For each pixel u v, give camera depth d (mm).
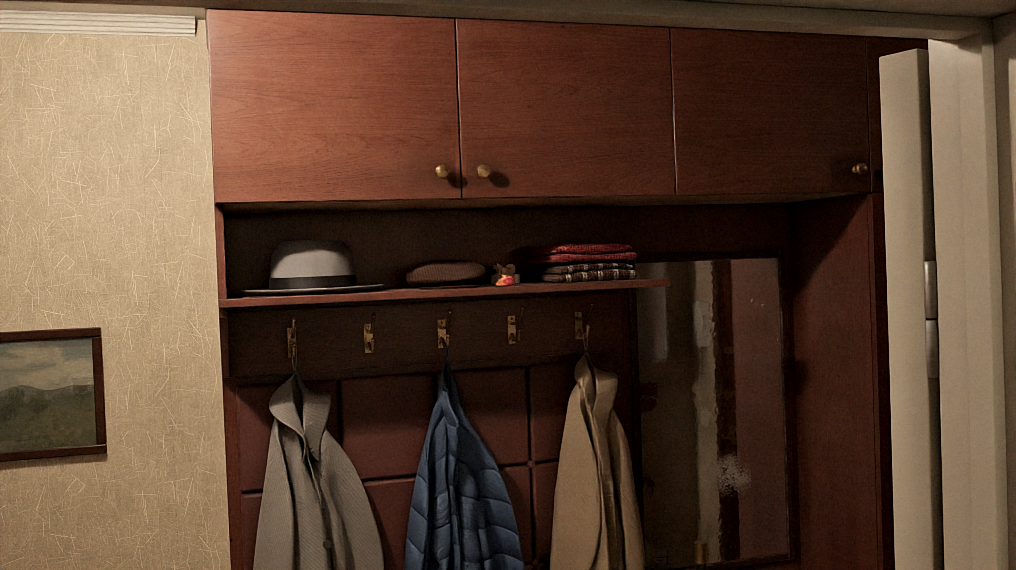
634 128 2204
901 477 840
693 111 2250
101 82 2212
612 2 629
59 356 2174
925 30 708
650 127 2217
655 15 638
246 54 1944
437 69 2064
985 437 733
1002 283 726
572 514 2431
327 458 2267
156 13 2204
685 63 2244
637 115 2207
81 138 2199
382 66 2028
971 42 730
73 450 2175
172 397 2260
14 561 2157
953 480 784
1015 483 721
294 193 1974
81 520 2200
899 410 839
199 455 2279
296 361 2264
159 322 2252
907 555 838
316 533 2188
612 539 2433
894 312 840
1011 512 726
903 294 832
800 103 2338
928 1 669
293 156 1973
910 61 816
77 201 2197
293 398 2226
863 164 2357
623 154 2196
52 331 2161
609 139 2186
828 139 2363
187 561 2271
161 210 2252
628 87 2200
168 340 2259
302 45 1978
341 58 2002
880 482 2413
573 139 2159
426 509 2254
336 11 597
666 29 2229
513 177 2117
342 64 2003
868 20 689
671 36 2233
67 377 2180
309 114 1983
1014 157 710
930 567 818
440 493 2299
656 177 2221
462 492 2318
